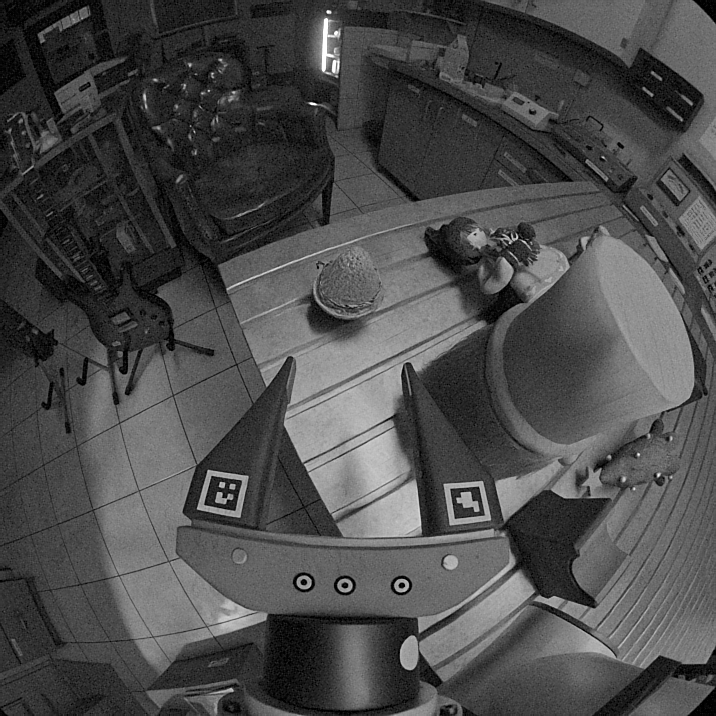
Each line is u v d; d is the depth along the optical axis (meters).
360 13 1.097
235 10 1.547
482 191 0.441
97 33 0.871
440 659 0.172
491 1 0.504
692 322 0.412
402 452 0.255
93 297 0.691
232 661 0.569
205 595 0.764
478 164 1.034
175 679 0.445
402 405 0.279
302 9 1.730
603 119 0.685
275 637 0.057
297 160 0.949
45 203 0.398
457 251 0.313
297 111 0.894
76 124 0.468
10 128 0.197
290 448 1.031
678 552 0.193
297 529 0.915
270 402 0.139
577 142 0.670
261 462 0.113
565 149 0.727
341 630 0.055
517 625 0.099
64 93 0.518
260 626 0.737
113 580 0.706
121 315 0.792
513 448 0.145
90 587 0.657
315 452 0.256
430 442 0.125
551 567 0.174
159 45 1.506
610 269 0.082
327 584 0.073
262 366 0.292
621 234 0.484
